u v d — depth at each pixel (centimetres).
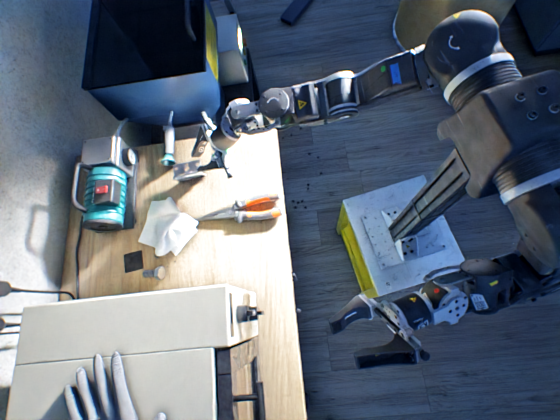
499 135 43.7
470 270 56.9
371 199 120.4
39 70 85.8
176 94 88.0
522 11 181.2
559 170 41.7
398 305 53.7
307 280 160.1
